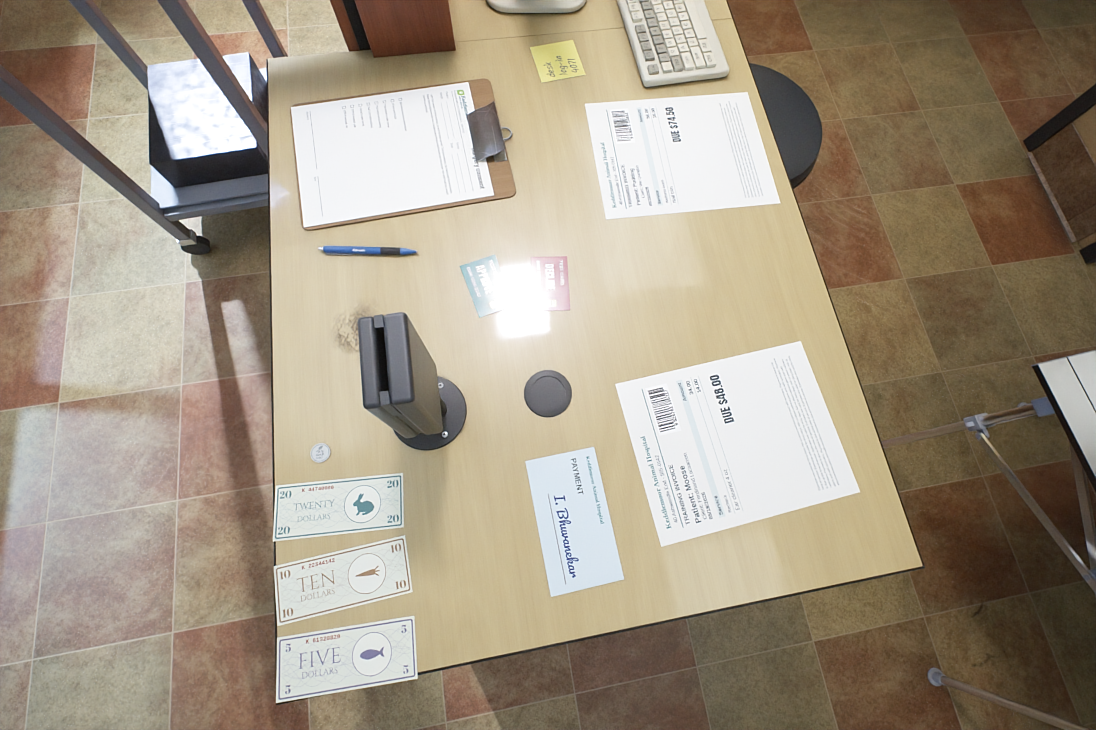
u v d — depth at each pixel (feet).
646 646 4.371
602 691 4.254
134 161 5.450
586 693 4.244
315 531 2.176
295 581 2.116
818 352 2.546
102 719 4.007
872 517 2.325
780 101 4.094
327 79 2.860
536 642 2.101
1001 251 5.728
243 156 4.427
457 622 2.107
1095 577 2.965
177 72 4.549
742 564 2.234
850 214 5.759
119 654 4.140
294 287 2.491
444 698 4.177
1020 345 5.400
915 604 4.590
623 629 2.135
